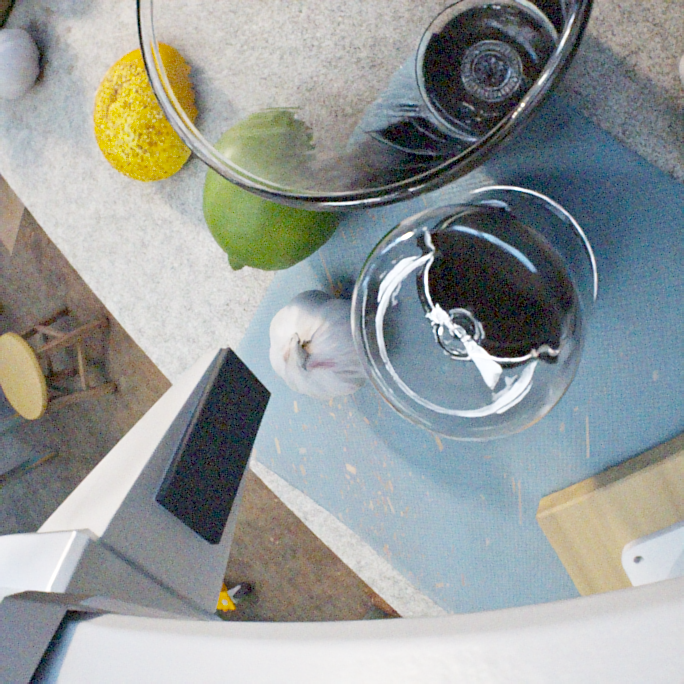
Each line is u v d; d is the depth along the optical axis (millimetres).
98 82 306
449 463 270
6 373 1546
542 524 235
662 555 206
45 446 2139
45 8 312
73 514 75
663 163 186
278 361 248
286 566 1629
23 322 1945
